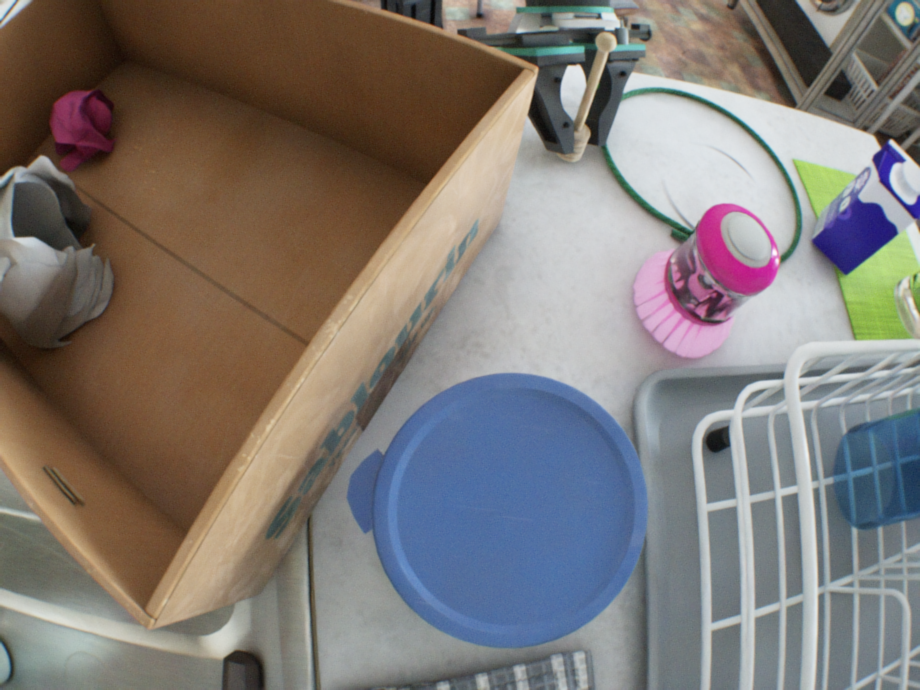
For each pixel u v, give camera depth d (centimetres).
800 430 16.4
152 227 30.9
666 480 27.5
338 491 26.9
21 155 32.0
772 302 32.4
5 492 25.0
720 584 25.4
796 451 16.3
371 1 170.7
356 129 31.3
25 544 24.1
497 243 32.4
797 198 35.6
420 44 22.3
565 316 31.0
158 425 26.6
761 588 25.2
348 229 31.3
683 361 30.5
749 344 31.2
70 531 13.5
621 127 36.9
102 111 31.9
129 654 22.2
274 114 34.4
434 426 20.0
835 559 25.8
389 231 31.4
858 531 26.4
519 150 35.2
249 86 32.6
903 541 23.9
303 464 20.1
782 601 22.8
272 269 30.2
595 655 24.3
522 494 19.2
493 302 31.1
